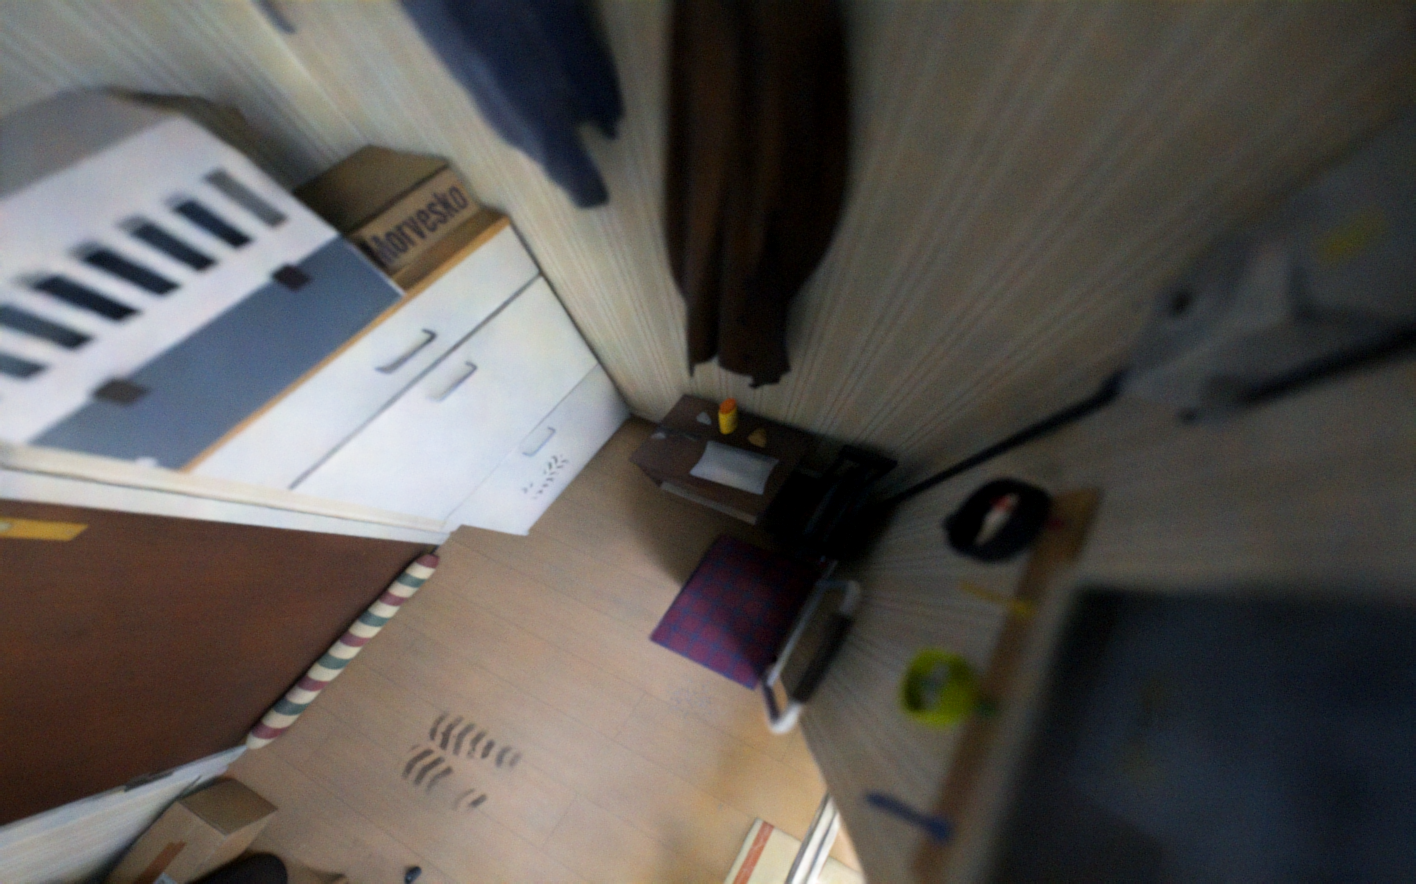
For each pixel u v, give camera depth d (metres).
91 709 0.901
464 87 0.464
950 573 0.602
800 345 0.833
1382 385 0.244
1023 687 0.221
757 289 0.535
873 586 0.892
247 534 0.975
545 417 1.238
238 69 0.608
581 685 1.340
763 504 1.106
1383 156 0.249
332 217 0.642
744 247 0.476
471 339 0.867
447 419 0.929
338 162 0.754
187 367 0.513
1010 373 0.673
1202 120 0.328
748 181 0.403
